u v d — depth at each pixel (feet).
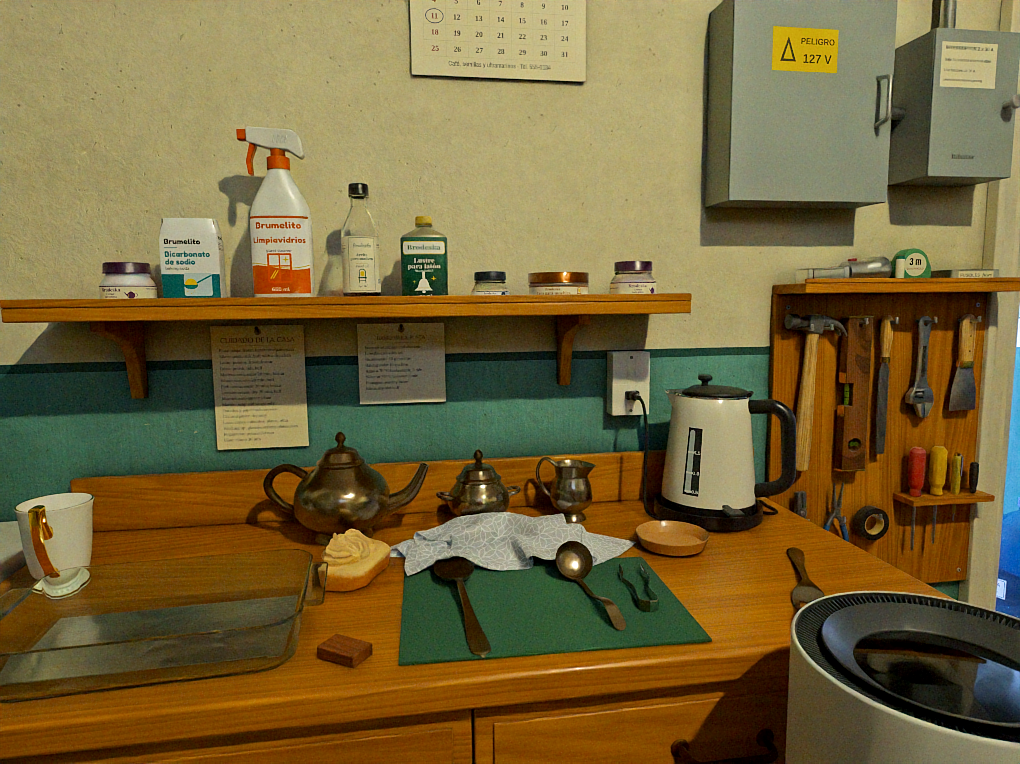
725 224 4.086
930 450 4.346
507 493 3.623
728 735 2.407
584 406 4.076
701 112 3.982
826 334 4.215
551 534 3.187
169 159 3.550
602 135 3.903
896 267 3.995
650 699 2.350
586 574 2.910
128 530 3.644
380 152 3.717
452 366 3.919
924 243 4.316
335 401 3.834
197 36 3.504
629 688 2.281
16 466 3.604
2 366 3.536
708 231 4.074
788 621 2.549
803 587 2.768
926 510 4.481
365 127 3.689
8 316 2.997
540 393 4.023
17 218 3.468
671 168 3.992
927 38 3.861
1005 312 4.408
